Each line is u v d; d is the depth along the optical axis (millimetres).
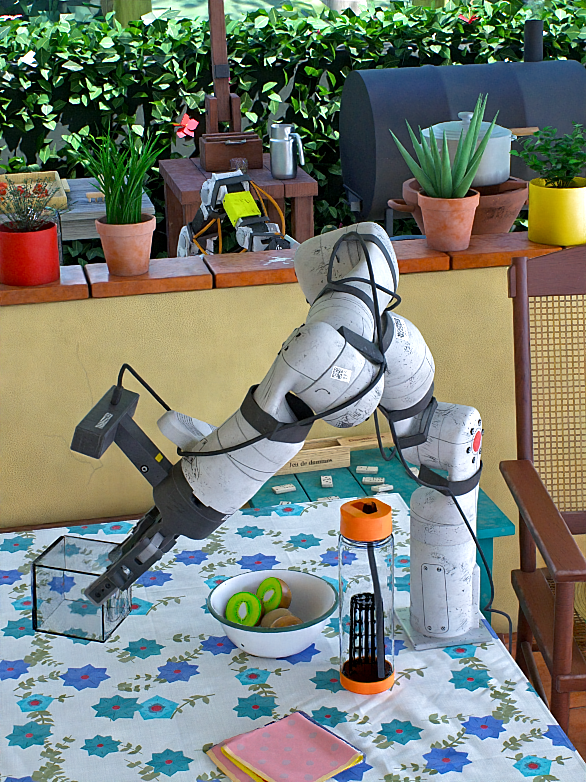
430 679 1997
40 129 6248
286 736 1849
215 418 3425
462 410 2000
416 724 1892
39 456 3364
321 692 1972
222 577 2302
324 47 6313
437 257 3402
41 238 3220
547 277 3133
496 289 3470
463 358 3509
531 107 5416
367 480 3279
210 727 1897
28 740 1878
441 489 1986
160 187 6436
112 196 3248
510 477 3057
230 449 1408
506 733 1867
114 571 1438
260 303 3359
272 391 1386
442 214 3403
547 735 1860
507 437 3601
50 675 2030
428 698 1951
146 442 1465
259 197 3662
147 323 3318
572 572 2645
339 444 3425
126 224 3268
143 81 6191
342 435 3507
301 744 1831
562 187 3500
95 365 3323
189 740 1870
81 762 1828
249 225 3604
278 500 3210
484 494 3213
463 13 6726
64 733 1891
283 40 6319
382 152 5311
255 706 1943
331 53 6334
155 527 1451
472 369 3523
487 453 3604
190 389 3389
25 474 3371
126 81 6209
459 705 1933
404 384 1835
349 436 3511
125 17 8417
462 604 2077
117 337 3313
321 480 3287
